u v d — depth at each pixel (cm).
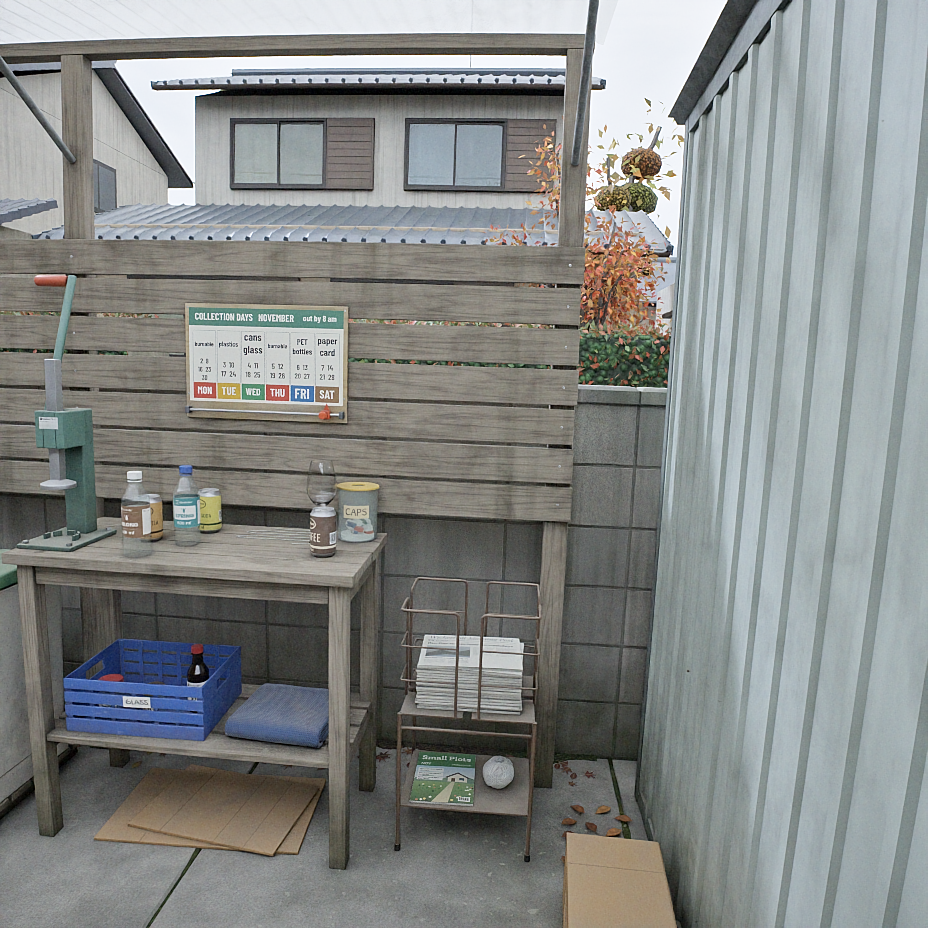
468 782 186.0
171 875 164.8
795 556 99.9
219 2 164.0
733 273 132.8
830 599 88.0
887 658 73.6
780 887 95.5
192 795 193.9
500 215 1054.4
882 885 69.6
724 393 135.7
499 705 173.9
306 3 161.9
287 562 165.0
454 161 1093.1
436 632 223.9
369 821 189.0
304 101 1104.7
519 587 219.6
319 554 169.4
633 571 215.9
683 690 156.0
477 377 189.8
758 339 119.8
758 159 123.0
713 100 152.3
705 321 155.3
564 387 188.1
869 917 71.6
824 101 93.1
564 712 224.4
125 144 1449.8
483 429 191.7
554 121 1071.5
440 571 220.9
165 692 171.6
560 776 213.8
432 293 187.5
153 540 178.0
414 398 192.0
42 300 196.5
